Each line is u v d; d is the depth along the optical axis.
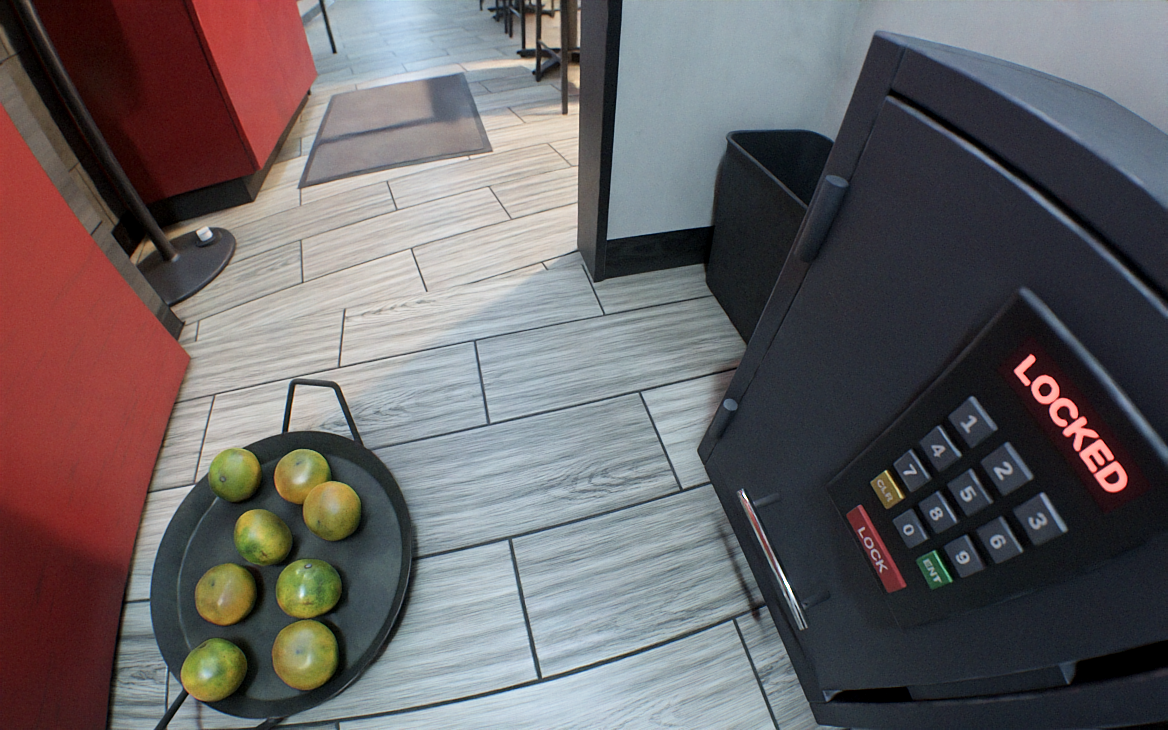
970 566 0.212
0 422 0.330
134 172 0.915
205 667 0.376
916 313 0.247
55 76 0.520
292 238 0.999
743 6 0.543
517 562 0.550
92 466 0.463
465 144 1.299
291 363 0.750
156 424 0.615
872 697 0.342
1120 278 0.128
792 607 0.370
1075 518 0.151
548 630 0.497
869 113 0.247
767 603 0.508
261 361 0.752
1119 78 0.269
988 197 0.183
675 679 0.461
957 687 0.236
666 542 0.569
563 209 1.067
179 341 0.781
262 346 0.775
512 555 0.557
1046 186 0.155
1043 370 0.164
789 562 0.441
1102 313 0.138
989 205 0.184
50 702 0.289
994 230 0.185
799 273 0.358
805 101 0.688
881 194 0.253
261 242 0.992
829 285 0.321
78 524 0.416
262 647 0.456
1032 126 0.152
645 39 0.557
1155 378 0.117
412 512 0.588
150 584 0.486
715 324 0.826
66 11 0.582
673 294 0.877
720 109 0.669
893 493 0.272
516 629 0.497
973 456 0.211
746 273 0.729
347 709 0.425
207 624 0.464
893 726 0.296
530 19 2.627
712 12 0.543
